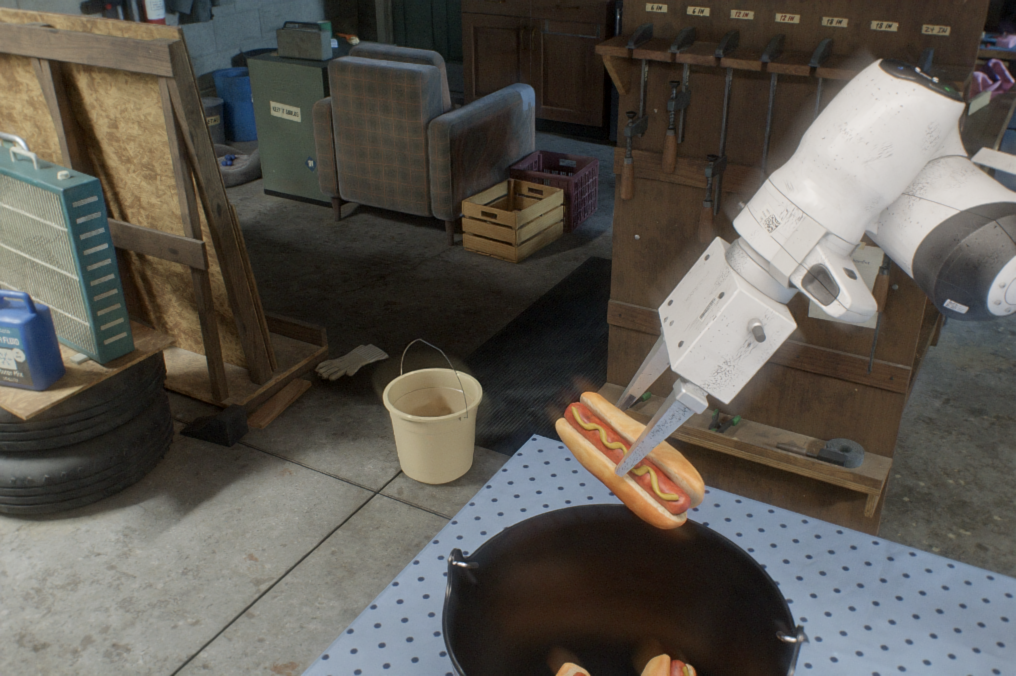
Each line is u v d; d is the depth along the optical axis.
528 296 4.059
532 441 1.599
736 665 1.031
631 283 2.450
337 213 4.817
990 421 3.187
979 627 1.223
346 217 4.890
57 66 2.995
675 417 0.811
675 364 0.793
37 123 3.260
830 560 1.336
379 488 2.906
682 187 2.275
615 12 5.515
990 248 0.712
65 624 2.426
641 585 1.102
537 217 4.651
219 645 2.358
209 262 3.198
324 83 4.710
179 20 5.752
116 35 2.832
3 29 2.976
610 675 1.147
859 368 2.225
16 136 3.167
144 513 2.812
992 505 2.801
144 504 2.849
